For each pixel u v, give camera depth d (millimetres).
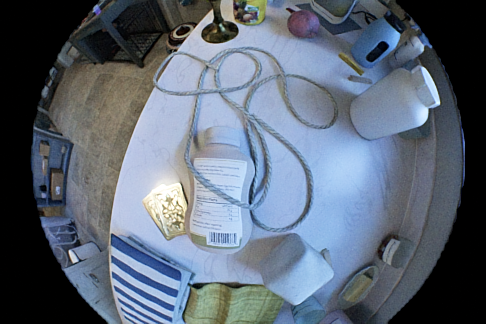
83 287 321
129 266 200
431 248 128
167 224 250
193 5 1011
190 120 271
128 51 948
